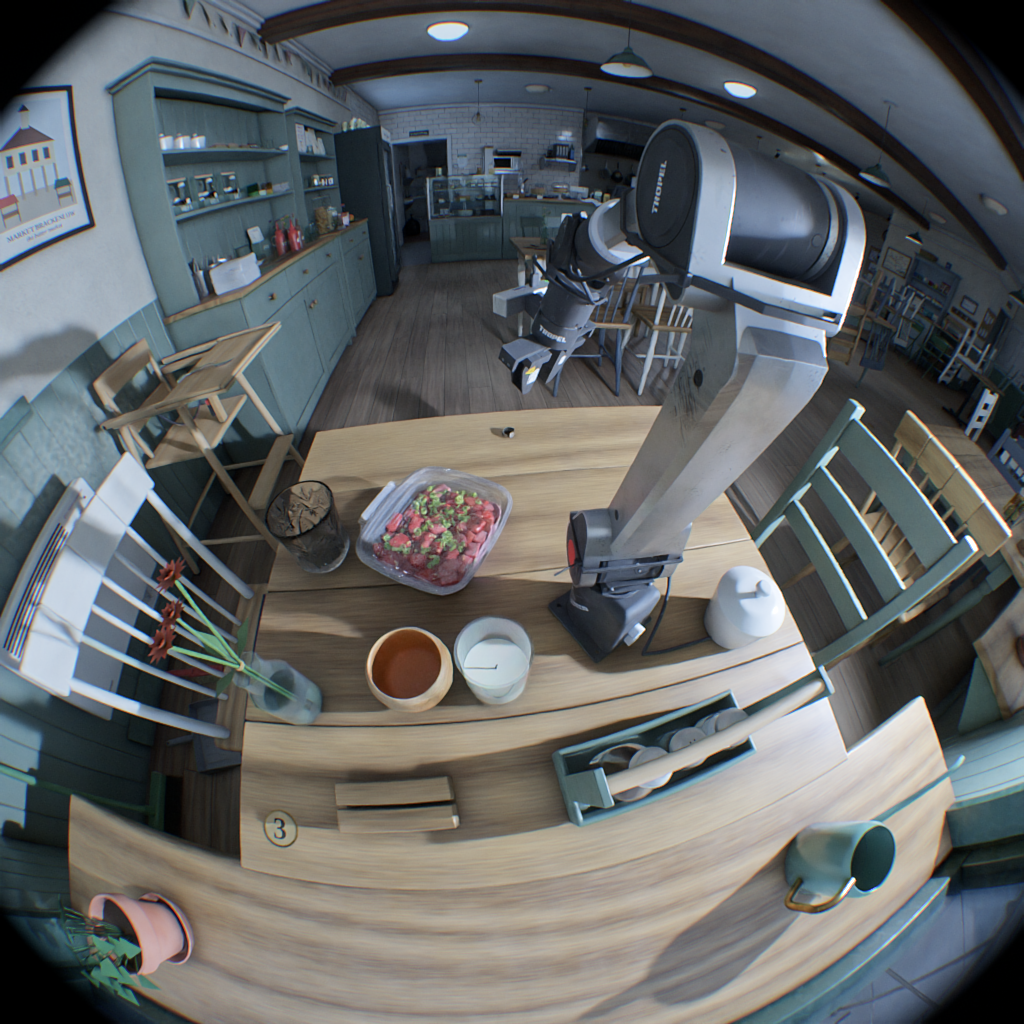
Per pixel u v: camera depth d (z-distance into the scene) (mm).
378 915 269
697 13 789
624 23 1027
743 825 342
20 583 378
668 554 310
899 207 2815
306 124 1501
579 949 249
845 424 573
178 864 240
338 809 252
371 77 1956
